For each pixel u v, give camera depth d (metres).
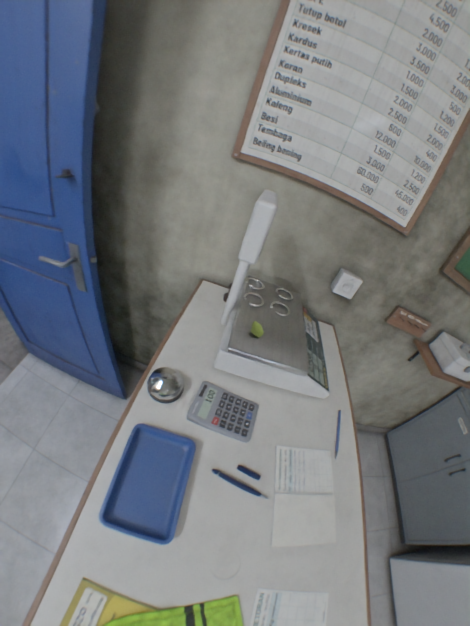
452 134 0.312
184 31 0.289
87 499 0.226
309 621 0.145
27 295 0.693
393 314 0.723
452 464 0.750
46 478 0.660
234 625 0.135
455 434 0.826
